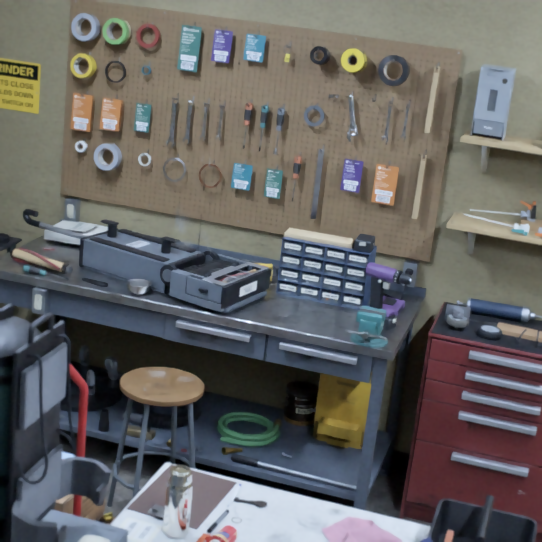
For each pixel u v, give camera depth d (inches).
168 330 182.48
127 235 196.53
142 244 192.26
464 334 181.25
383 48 187.99
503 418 180.49
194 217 206.53
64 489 113.49
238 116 198.82
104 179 209.96
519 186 188.30
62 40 206.11
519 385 176.83
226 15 195.59
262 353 178.53
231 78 197.34
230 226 205.93
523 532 128.66
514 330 183.40
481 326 181.91
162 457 204.03
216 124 200.45
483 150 181.52
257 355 178.88
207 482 137.26
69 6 203.91
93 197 211.65
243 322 177.12
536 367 175.24
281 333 175.66
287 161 198.32
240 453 191.67
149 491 133.66
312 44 191.42
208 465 188.76
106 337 220.02
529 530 128.05
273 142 198.16
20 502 104.38
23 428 102.27
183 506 123.35
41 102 210.74
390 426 205.37
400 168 193.59
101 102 205.99
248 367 212.47
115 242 191.79
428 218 193.44
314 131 196.42
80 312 186.90
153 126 204.18
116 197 210.21
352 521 130.42
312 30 190.78
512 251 191.57
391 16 187.15
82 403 126.25
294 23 192.38
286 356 177.41
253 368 212.21
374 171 194.09
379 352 171.61
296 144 197.00
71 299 186.76
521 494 183.01
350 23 189.51
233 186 200.64
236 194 202.86
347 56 186.44
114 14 200.68
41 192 215.81
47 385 105.38
